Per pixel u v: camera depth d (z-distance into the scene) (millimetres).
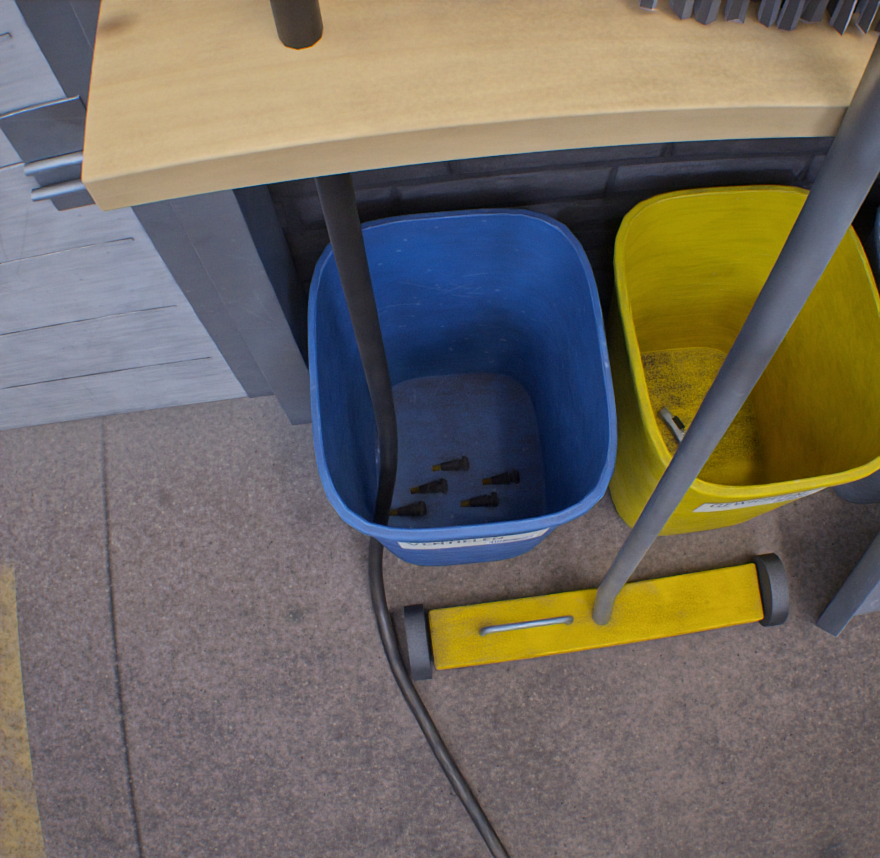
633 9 338
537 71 329
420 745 1142
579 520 1217
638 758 1133
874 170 333
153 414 1260
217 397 1247
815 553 1201
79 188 699
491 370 1258
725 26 337
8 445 1250
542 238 937
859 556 1199
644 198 1014
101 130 325
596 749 1138
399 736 1145
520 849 1104
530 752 1138
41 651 1172
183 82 330
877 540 961
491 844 1091
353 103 326
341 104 326
